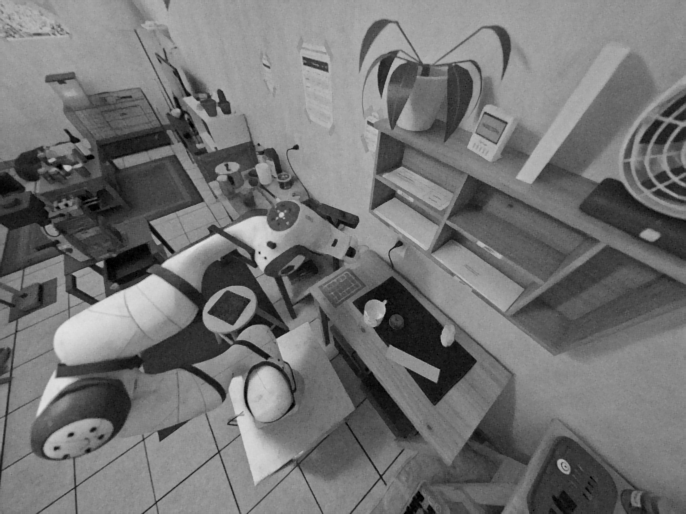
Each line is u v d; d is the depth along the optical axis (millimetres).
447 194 645
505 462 812
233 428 1287
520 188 404
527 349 738
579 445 678
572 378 659
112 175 2702
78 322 334
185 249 452
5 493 1091
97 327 334
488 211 603
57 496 1093
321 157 1178
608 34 338
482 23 445
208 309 1258
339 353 1564
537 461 671
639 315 365
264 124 1562
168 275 396
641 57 325
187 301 402
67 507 1071
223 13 1259
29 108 2804
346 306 964
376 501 1113
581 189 407
